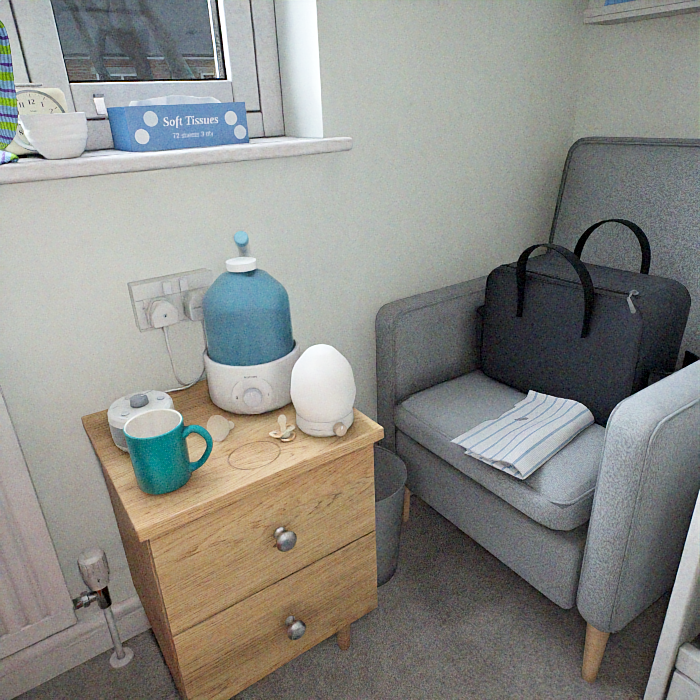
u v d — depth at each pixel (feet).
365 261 4.121
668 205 3.920
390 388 4.252
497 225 4.802
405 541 4.703
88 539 3.579
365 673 3.637
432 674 3.611
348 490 3.044
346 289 4.104
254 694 3.539
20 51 2.999
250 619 2.936
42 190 2.821
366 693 3.514
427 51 3.842
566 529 3.079
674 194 3.881
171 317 3.198
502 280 3.896
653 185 3.986
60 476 3.344
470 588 4.227
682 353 3.987
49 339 3.064
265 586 2.921
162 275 3.302
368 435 2.938
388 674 3.624
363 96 3.674
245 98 3.752
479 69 4.147
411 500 5.179
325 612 3.268
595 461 3.278
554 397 3.796
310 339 4.065
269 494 2.733
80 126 2.789
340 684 3.575
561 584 3.264
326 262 3.928
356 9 3.455
